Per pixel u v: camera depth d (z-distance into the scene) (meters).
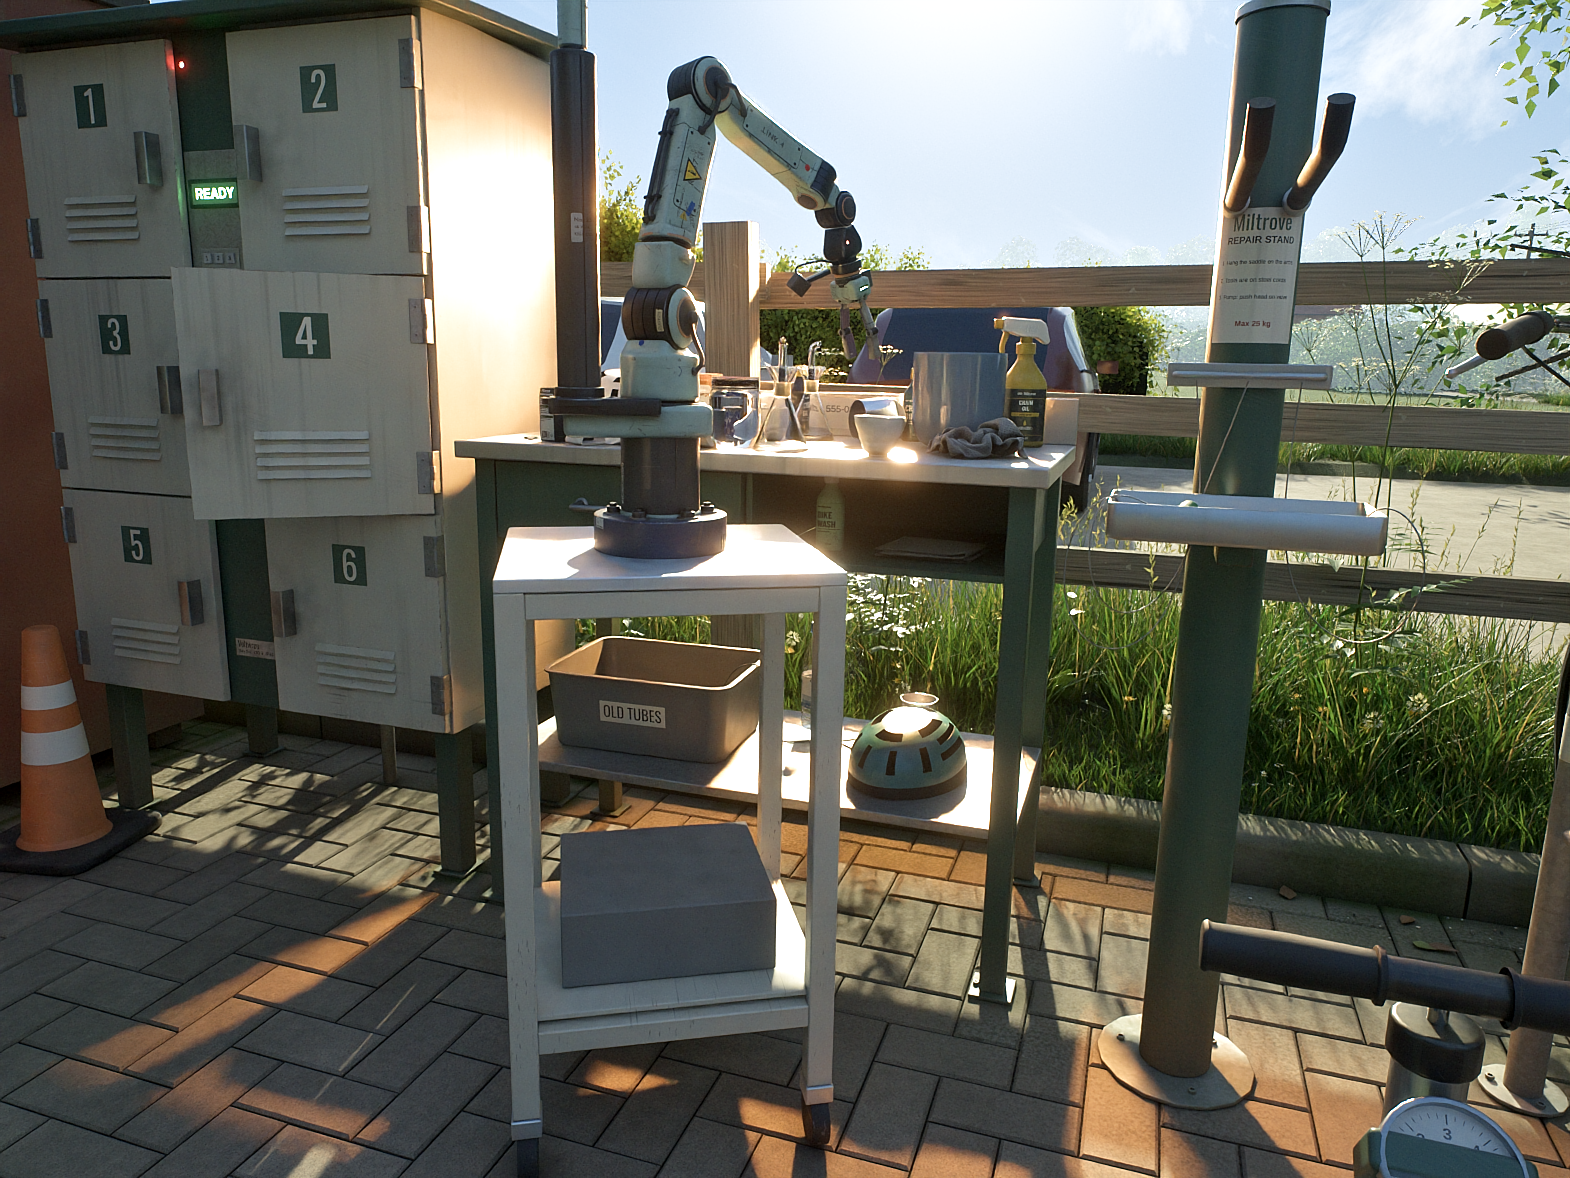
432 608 1.973
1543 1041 1.495
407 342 1.862
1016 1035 1.648
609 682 1.967
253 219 1.938
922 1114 1.470
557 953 1.443
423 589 1.972
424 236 1.840
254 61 1.876
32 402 2.345
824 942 1.344
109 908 1.973
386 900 2.019
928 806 1.789
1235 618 1.405
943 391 1.791
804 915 1.994
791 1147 1.404
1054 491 1.974
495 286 2.044
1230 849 1.483
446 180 1.880
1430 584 2.205
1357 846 2.098
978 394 1.786
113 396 2.126
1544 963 1.477
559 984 1.371
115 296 2.077
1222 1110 1.489
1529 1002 0.630
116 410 2.130
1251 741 2.556
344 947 1.858
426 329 1.862
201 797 2.472
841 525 1.806
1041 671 2.044
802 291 1.534
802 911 2.009
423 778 2.605
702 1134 1.424
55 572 2.426
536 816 1.599
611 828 2.348
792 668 3.030
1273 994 1.768
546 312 2.220
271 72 1.869
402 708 2.038
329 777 2.607
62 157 2.056
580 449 1.769
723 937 1.390
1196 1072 1.544
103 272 2.075
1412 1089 0.657
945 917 1.995
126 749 2.359
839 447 1.842
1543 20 6.579
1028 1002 1.743
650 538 1.306
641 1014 1.336
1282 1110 1.491
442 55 1.843
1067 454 1.820
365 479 1.884
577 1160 1.373
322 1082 1.511
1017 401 1.901
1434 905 2.047
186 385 1.766
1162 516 1.263
